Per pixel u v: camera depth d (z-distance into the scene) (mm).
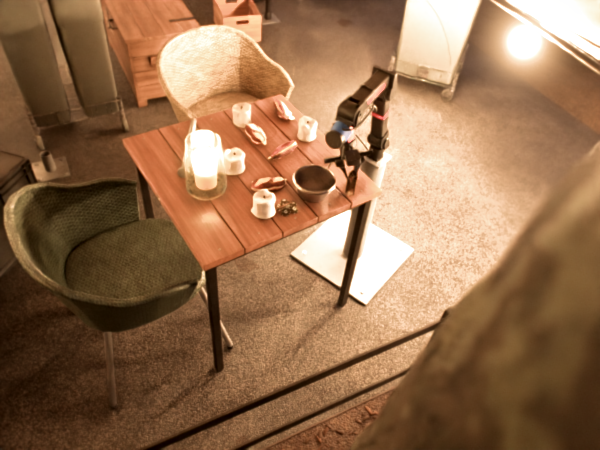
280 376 2070
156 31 3037
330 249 2551
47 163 2748
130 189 1955
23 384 1963
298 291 2373
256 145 1925
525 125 3499
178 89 2475
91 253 1881
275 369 2090
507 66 4074
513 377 174
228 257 1548
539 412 151
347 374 2100
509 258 259
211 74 2610
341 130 1593
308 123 1938
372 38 4229
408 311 2343
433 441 252
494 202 2918
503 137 3378
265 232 1618
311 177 1783
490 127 3448
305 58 3907
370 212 2288
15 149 2910
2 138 2969
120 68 3599
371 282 2426
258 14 3943
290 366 2104
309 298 2350
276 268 2457
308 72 3765
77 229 1893
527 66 4101
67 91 3352
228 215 1658
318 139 1982
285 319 2261
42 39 2556
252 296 2333
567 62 4205
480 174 3086
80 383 1984
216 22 4122
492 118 3528
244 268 2442
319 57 3935
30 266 1413
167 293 1568
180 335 2164
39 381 1977
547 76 4011
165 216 2638
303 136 1947
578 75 4063
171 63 2393
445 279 2493
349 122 1628
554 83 3941
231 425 1917
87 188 1860
